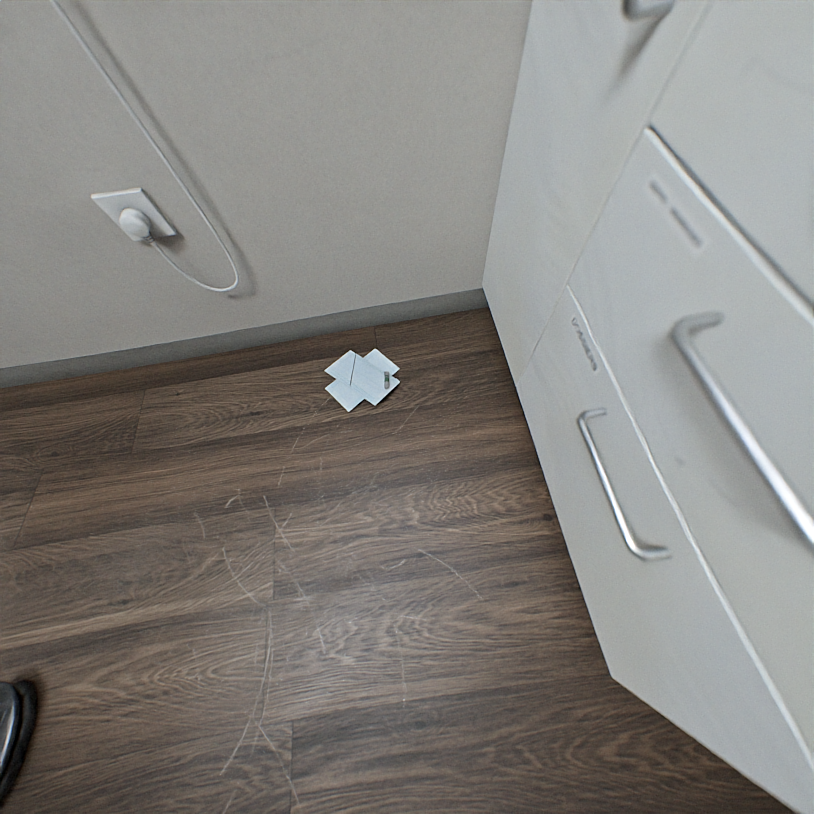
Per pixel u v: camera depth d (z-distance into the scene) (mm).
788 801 272
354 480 781
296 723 603
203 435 866
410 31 442
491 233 722
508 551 689
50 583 745
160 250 635
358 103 498
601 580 490
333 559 712
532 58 449
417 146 560
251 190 586
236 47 434
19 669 683
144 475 833
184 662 658
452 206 666
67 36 416
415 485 764
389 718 594
